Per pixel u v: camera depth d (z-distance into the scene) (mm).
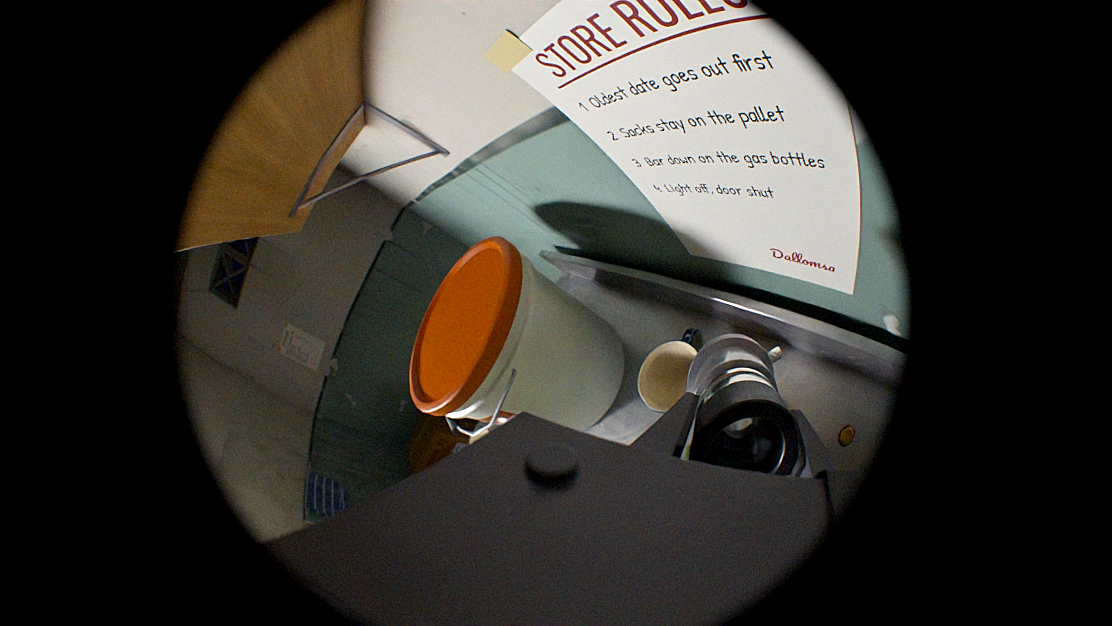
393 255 1593
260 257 1148
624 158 234
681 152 184
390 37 166
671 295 422
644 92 147
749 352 103
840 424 190
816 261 174
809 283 209
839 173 92
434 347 441
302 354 1408
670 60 110
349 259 1462
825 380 230
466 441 1724
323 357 1489
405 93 274
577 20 110
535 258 978
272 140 154
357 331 1578
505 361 337
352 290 1512
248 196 165
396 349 1730
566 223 495
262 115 113
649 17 88
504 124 275
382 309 1632
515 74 186
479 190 557
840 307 192
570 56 144
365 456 1493
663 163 210
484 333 339
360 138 538
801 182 125
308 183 321
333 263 1416
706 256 313
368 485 1272
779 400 56
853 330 197
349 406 1632
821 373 238
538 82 185
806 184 122
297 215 359
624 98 162
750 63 80
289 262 1264
